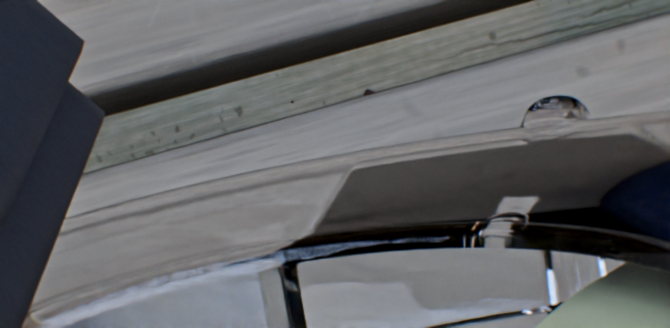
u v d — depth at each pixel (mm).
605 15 721
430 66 704
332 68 697
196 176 175
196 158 175
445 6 187
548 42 715
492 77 182
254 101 689
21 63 53
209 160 175
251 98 689
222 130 685
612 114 184
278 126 178
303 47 185
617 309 77
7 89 51
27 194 51
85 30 175
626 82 185
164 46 176
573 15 718
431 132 180
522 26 714
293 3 179
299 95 693
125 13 176
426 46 705
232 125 686
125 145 678
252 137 177
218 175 175
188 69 178
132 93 181
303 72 694
